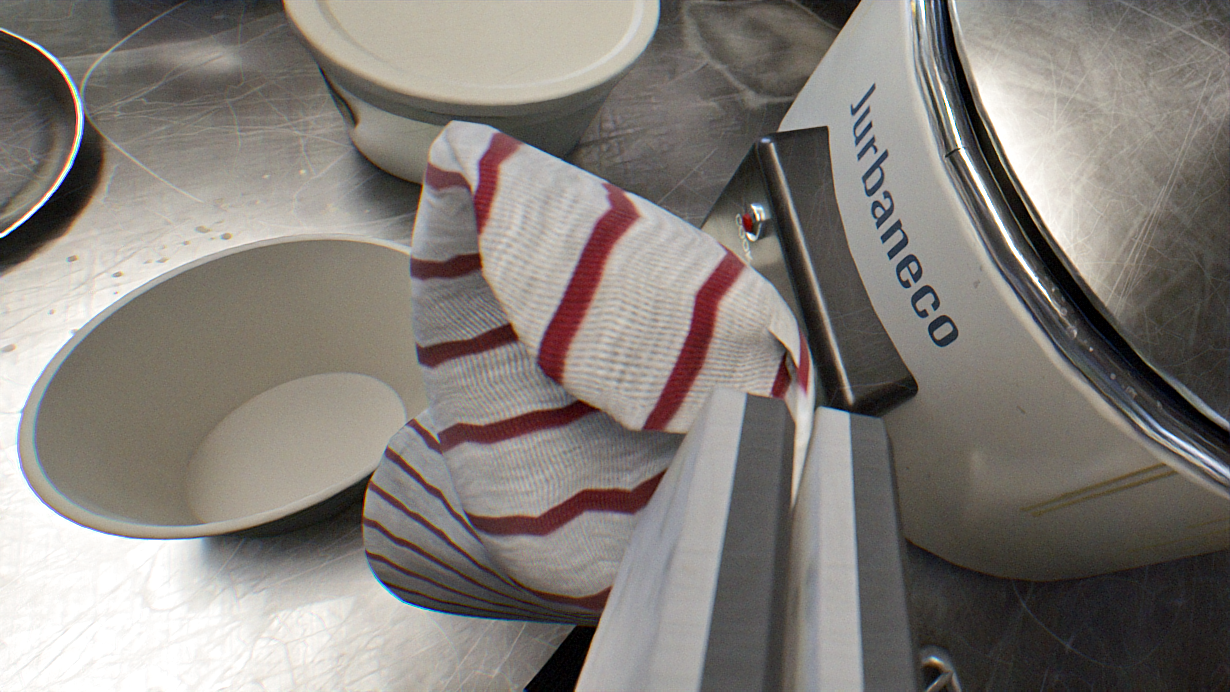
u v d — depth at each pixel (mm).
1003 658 355
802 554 58
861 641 50
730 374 73
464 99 258
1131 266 215
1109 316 206
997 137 217
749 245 283
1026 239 227
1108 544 279
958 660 343
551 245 64
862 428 72
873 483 65
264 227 280
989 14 243
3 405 223
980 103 222
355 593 244
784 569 54
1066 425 228
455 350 80
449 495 158
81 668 206
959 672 312
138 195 264
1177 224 230
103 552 219
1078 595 395
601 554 80
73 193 255
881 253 257
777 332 73
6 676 199
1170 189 235
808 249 262
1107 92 244
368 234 298
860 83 279
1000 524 285
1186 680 406
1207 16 289
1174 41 272
